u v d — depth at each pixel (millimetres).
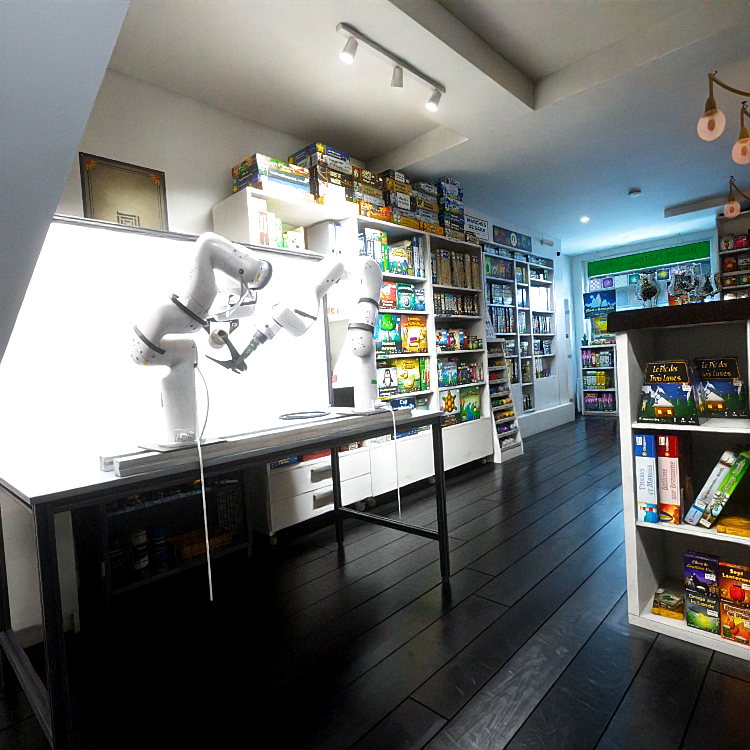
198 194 2781
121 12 199
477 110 2769
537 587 2028
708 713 1287
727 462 1526
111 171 2442
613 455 4372
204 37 2262
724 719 1263
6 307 166
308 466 2799
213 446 1323
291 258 2457
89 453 1539
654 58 2379
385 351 3351
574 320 7928
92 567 2162
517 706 1355
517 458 4496
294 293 2467
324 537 2765
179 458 1259
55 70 180
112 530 2389
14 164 169
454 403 3928
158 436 1851
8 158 168
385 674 1528
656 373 1637
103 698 1499
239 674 1574
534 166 3923
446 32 2169
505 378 4664
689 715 1284
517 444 4602
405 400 3482
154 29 2189
